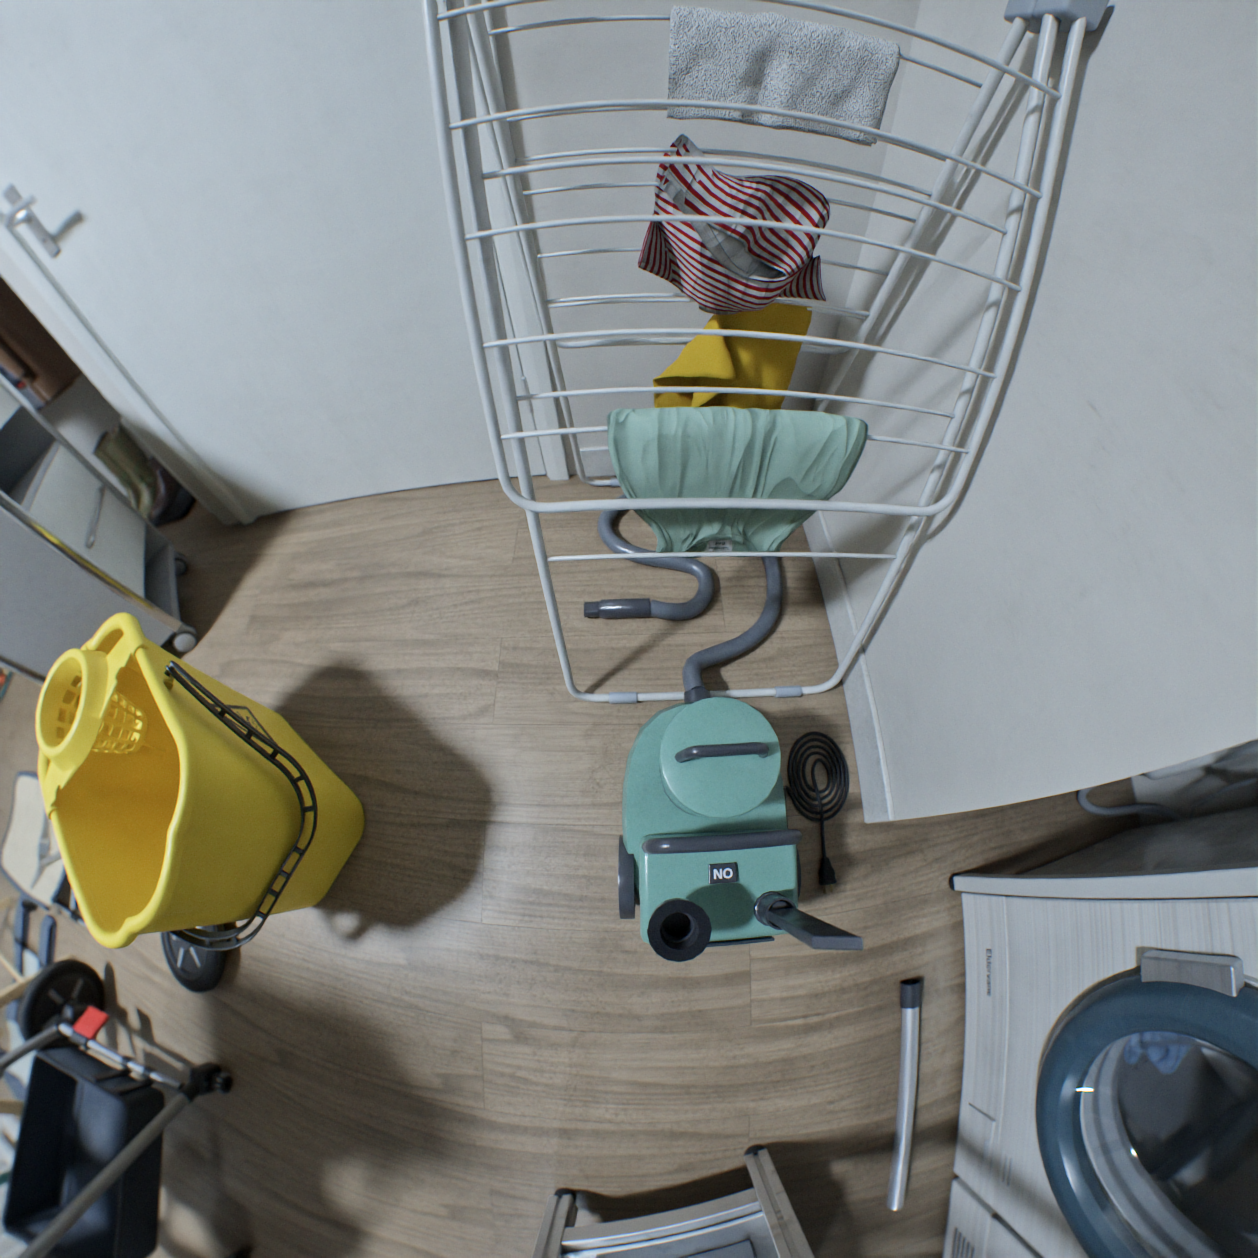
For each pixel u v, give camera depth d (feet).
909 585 1.838
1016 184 0.525
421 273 1.820
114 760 1.469
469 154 0.658
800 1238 0.674
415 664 2.715
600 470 3.330
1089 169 0.385
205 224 1.135
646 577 2.937
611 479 3.275
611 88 1.025
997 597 1.251
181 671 1.339
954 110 0.666
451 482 3.412
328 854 1.912
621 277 1.960
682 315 2.176
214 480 2.912
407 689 2.637
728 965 1.877
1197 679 0.491
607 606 2.708
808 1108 1.439
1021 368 0.943
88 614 1.858
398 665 2.716
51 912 1.614
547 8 0.663
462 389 2.599
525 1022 1.762
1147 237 0.347
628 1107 1.524
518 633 2.786
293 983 1.767
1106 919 0.889
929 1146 1.168
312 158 1.066
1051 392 0.850
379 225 1.508
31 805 1.899
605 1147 1.401
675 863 1.540
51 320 1.062
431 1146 1.352
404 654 2.751
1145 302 0.434
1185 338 0.371
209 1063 1.334
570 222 0.789
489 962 1.914
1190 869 0.606
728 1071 1.599
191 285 1.414
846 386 2.207
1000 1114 0.953
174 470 2.712
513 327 2.213
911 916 1.890
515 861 2.166
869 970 1.783
